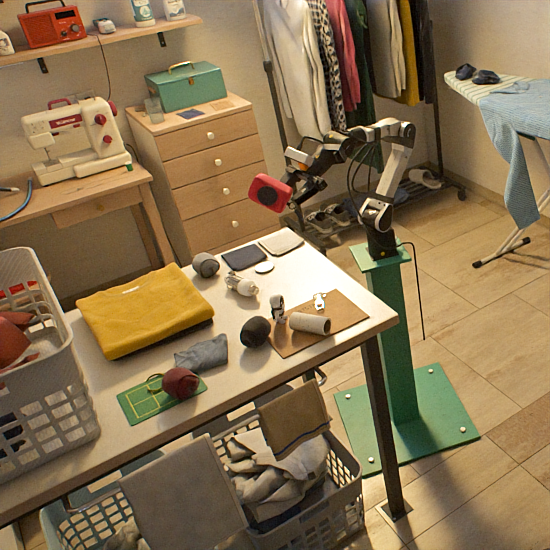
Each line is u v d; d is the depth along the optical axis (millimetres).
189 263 3311
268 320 1778
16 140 2930
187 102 3061
